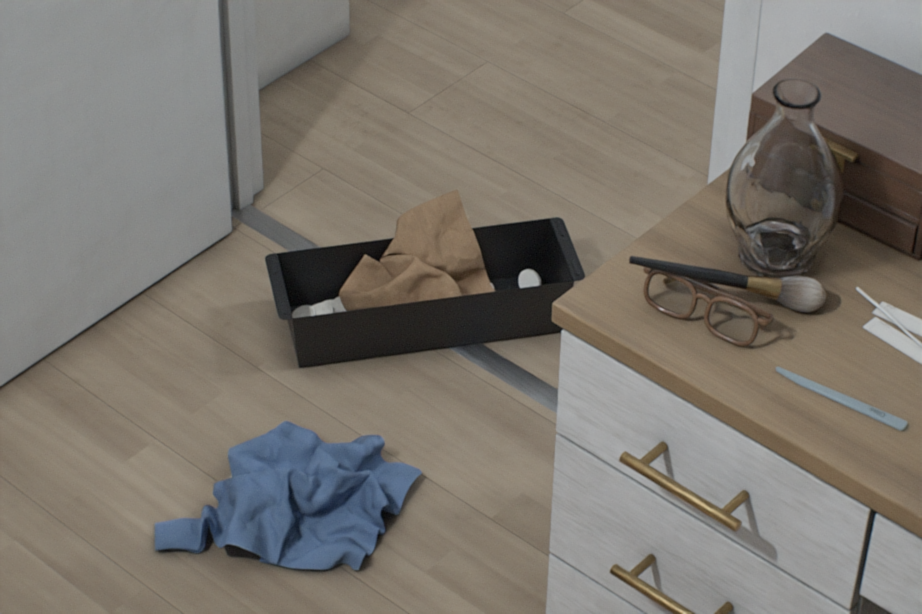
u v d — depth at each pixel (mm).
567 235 3295
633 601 2352
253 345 3265
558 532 2381
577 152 3604
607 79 3750
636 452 2222
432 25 3859
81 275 3211
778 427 2067
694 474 2177
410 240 3257
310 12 3726
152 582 2929
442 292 3239
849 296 2202
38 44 2926
